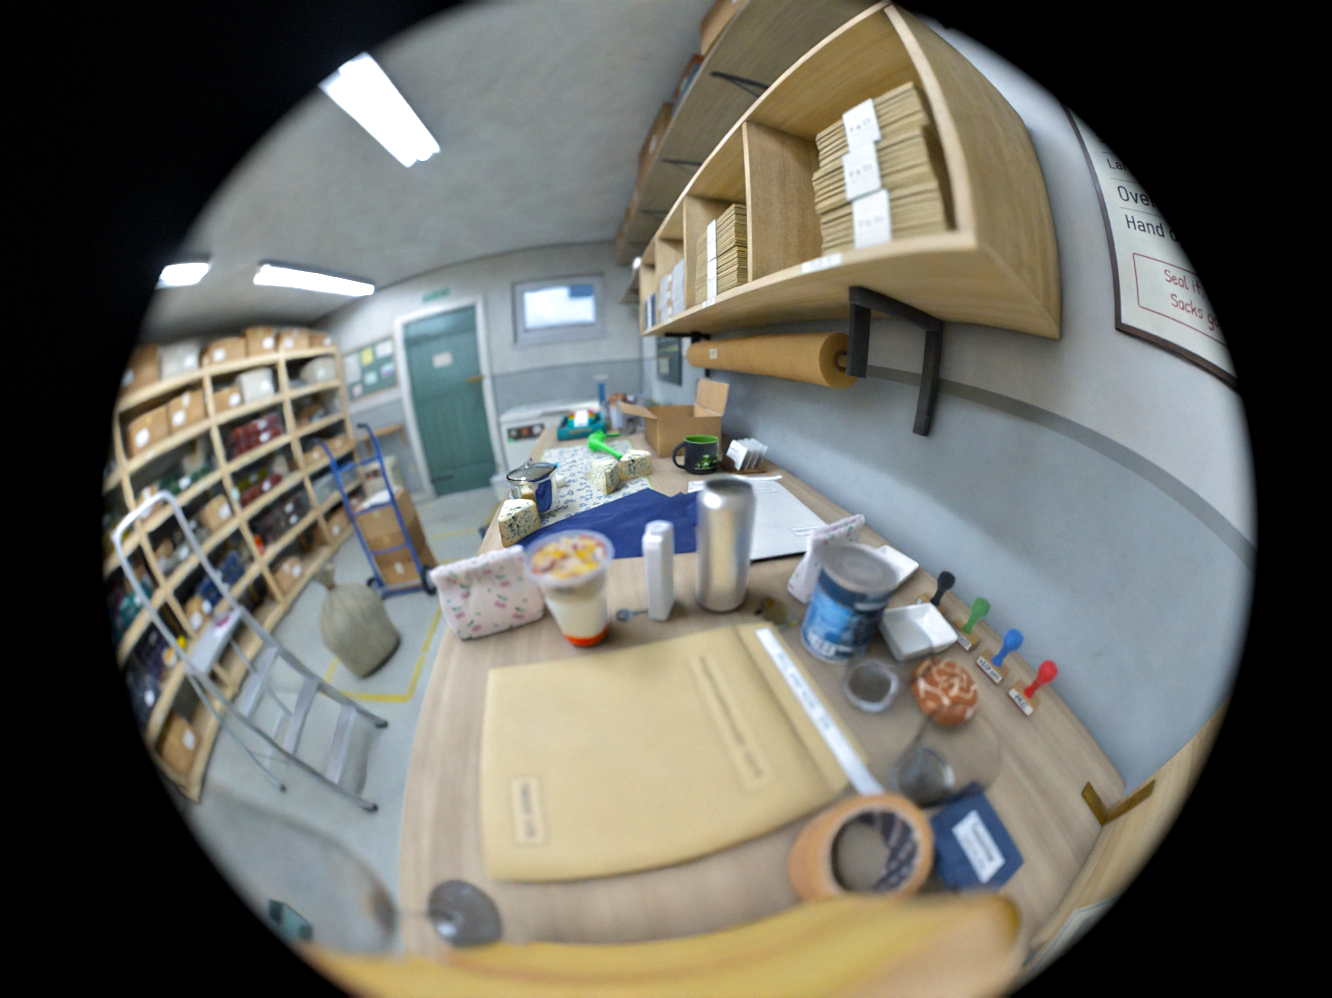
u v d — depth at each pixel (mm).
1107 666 132
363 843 387
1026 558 284
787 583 460
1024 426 260
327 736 697
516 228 1616
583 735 243
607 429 1386
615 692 286
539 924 96
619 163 999
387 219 788
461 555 2082
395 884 314
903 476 511
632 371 3003
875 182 146
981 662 275
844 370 481
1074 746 125
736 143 301
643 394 3128
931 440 433
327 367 1728
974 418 341
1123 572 128
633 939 97
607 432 1331
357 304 1680
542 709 264
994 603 339
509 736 233
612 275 2455
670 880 145
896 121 77
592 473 780
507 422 2332
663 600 383
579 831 166
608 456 1013
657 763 223
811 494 746
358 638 1011
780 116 202
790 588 430
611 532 570
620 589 453
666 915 117
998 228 90
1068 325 142
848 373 443
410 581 1688
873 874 123
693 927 108
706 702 277
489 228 1481
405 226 969
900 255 166
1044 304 131
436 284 1960
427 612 1543
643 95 454
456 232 1357
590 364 2859
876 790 181
